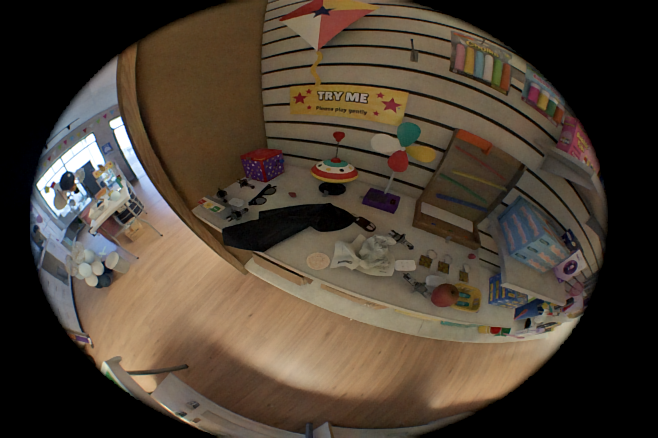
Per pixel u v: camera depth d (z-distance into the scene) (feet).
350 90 1.164
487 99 0.504
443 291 0.803
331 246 1.338
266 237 1.360
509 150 0.752
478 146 0.847
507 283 0.651
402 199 1.879
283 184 2.017
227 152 1.800
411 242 1.379
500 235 1.042
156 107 0.623
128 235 3.628
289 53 0.852
